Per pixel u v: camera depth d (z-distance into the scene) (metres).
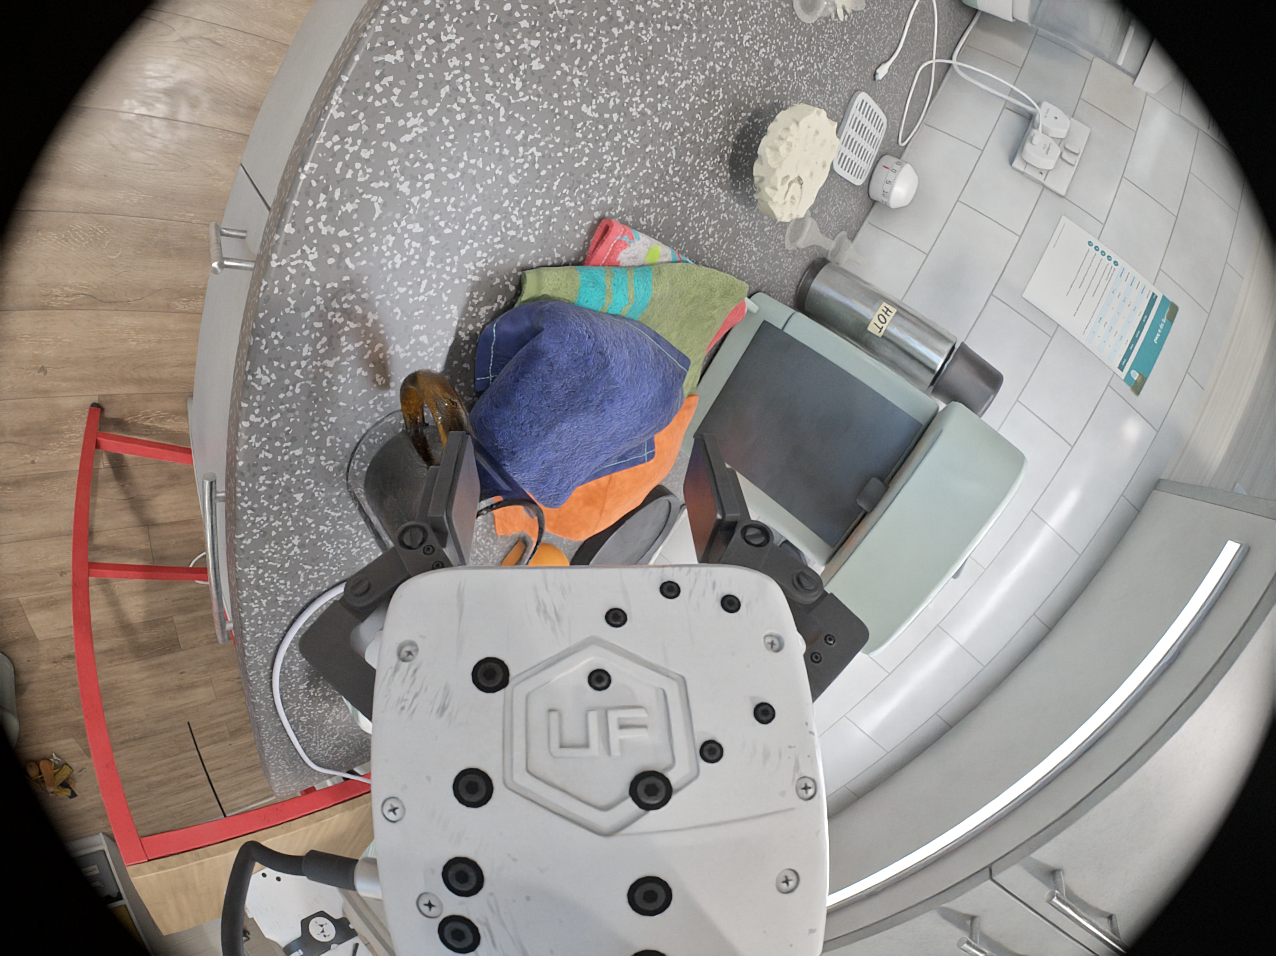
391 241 0.169
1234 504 0.188
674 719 0.086
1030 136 0.357
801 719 0.089
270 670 0.255
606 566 0.113
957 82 0.415
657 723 0.086
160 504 0.774
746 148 0.288
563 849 0.066
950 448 0.256
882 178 0.453
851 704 0.600
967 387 0.417
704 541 0.157
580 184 0.221
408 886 0.057
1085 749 0.239
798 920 0.059
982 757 0.392
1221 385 0.275
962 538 0.254
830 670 0.118
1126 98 0.261
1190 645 0.183
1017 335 0.448
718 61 0.212
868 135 0.384
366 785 0.487
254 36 0.383
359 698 0.098
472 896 0.057
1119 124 0.285
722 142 0.268
